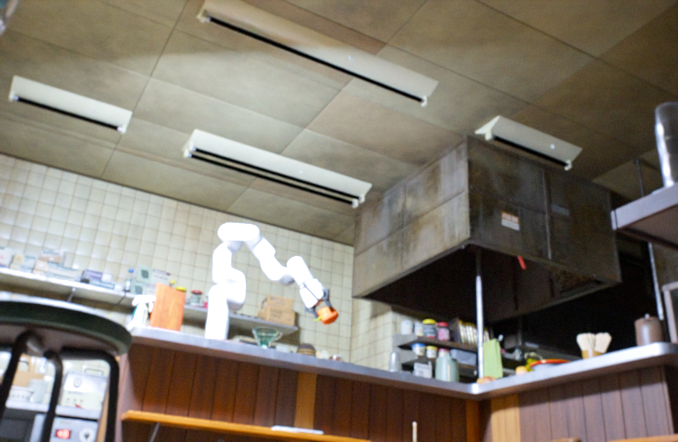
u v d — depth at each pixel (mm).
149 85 3647
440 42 3204
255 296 4974
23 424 3922
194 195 4839
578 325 5230
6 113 3982
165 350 2765
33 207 4426
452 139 3974
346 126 3909
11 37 3342
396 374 3104
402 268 4166
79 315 1107
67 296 4325
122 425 2583
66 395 3746
